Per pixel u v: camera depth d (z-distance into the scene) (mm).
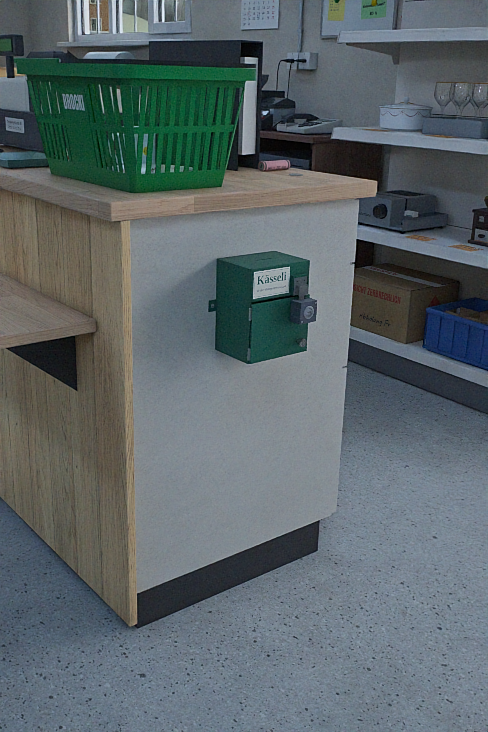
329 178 1830
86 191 1537
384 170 3681
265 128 3643
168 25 4811
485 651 1731
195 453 1732
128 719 1524
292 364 1836
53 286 1716
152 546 1731
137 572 1725
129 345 1529
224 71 1517
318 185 1711
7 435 2103
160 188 1560
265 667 1667
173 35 4828
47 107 1689
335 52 3783
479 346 2983
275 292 1594
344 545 2108
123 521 1658
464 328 3022
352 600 1888
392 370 3283
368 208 3315
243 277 1563
